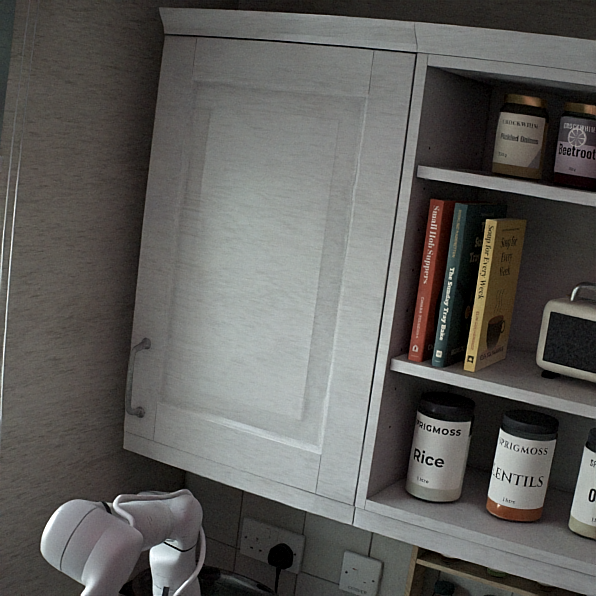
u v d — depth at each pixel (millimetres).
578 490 1537
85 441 1871
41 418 1752
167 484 2138
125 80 1771
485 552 1513
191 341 1753
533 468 1547
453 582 1883
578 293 1548
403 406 1665
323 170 1595
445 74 1557
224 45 1666
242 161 1669
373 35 1519
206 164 1705
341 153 1579
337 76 1566
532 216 1736
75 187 1717
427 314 1561
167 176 1747
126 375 1945
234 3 2006
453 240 1526
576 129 1477
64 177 1687
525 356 1715
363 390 1592
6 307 1554
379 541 1957
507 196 1755
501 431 1580
